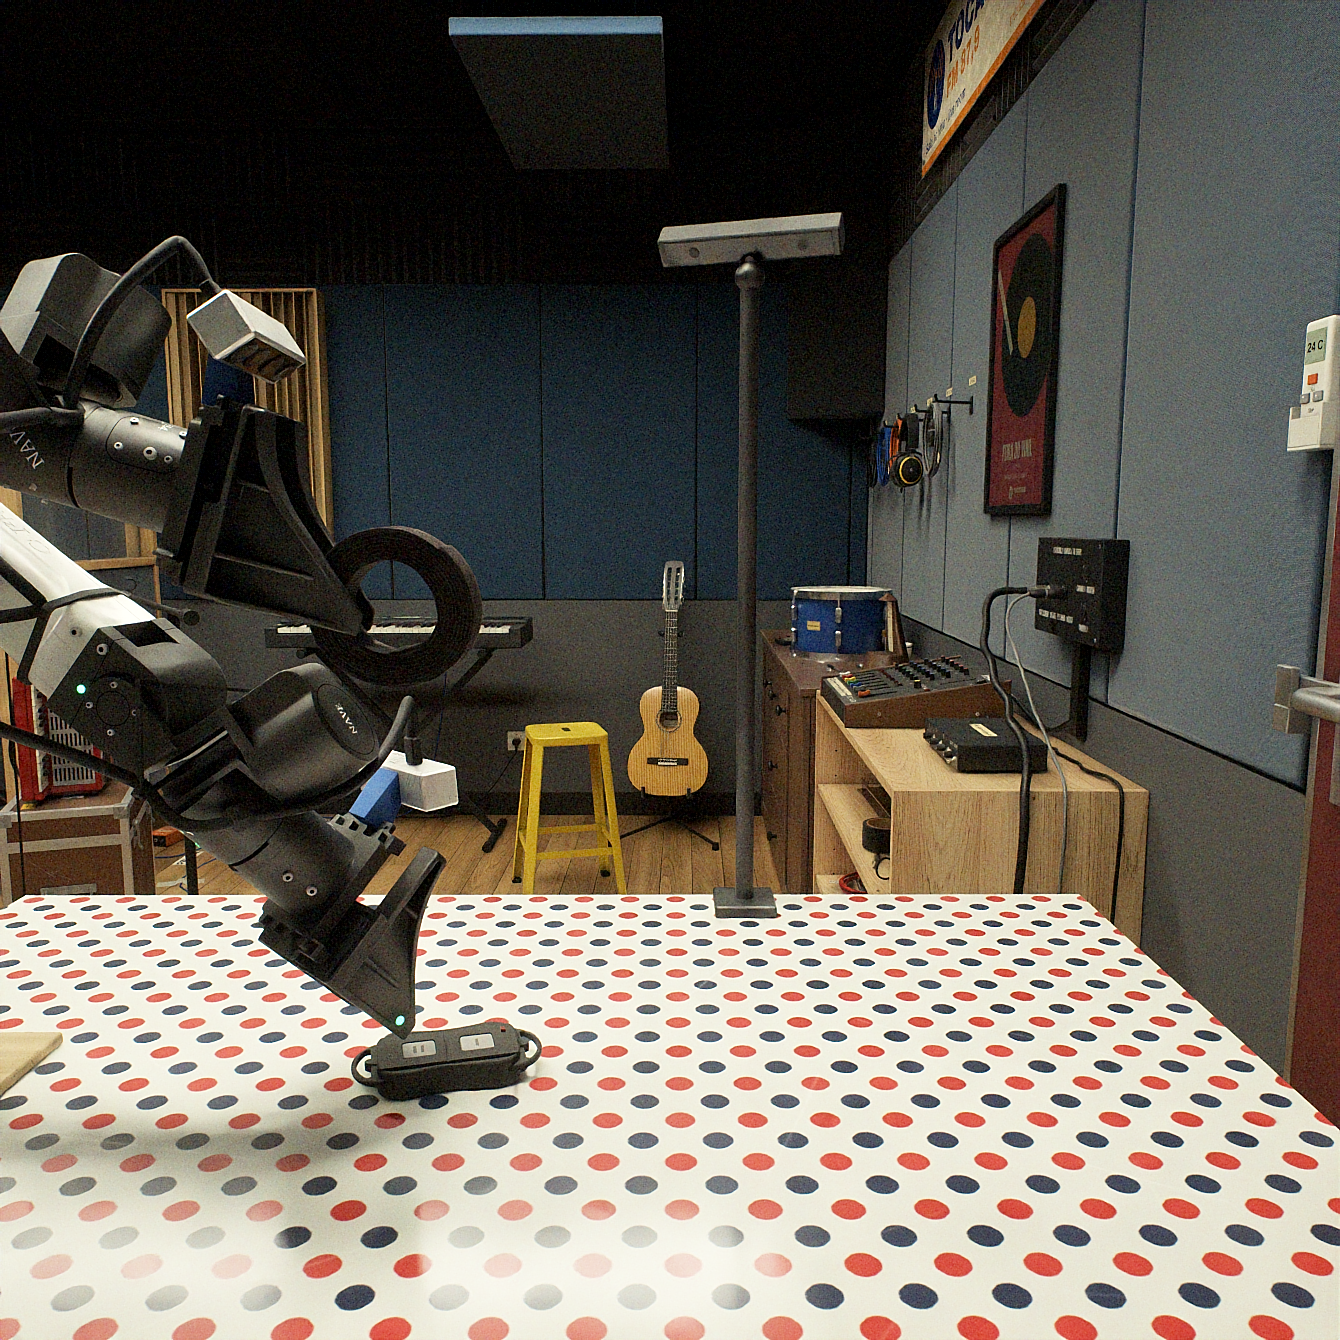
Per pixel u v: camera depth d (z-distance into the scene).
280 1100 0.738
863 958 0.978
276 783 0.623
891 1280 0.563
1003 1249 0.587
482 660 4.174
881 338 4.044
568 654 4.546
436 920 1.071
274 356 0.583
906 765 1.918
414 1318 0.536
